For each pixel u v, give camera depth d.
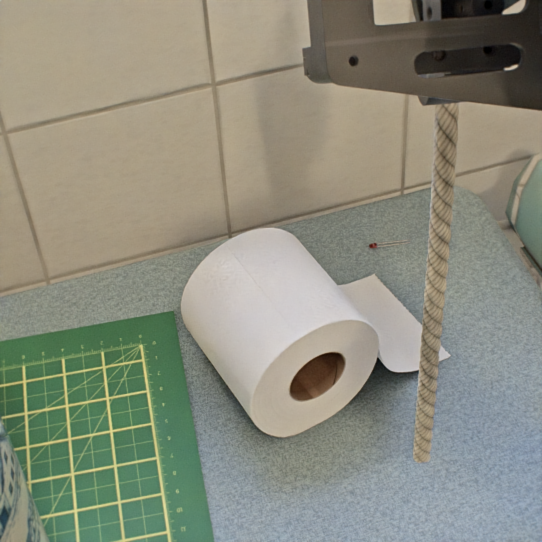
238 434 0.682
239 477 0.661
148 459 0.670
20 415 0.696
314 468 0.663
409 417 0.685
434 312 0.494
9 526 0.508
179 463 0.667
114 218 0.862
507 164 0.954
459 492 0.648
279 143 0.859
